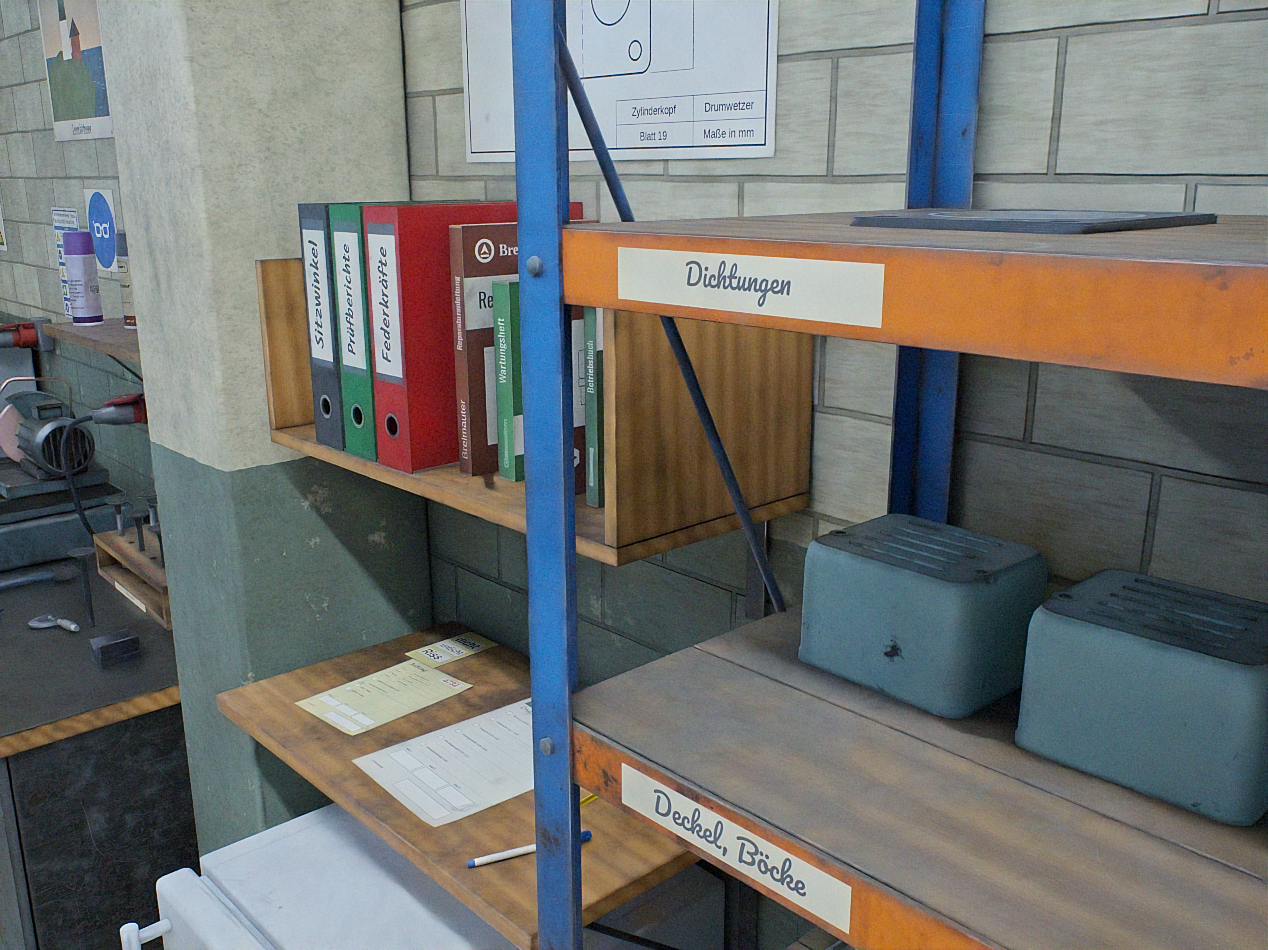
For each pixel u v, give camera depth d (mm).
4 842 1988
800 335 1242
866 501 1256
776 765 785
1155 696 730
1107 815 724
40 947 2038
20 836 1980
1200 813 722
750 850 727
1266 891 645
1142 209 981
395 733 1548
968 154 1067
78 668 2163
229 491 1695
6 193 3419
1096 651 753
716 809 745
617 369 1068
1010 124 1055
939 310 555
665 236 684
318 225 1447
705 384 1154
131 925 1491
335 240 1423
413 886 1513
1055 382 1068
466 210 1373
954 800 740
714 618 1470
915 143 1068
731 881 1539
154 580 2351
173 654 2224
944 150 1084
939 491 1157
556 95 729
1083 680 763
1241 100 909
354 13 1684
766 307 635
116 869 2107
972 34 1042
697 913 1491
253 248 1648
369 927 1432
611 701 881
